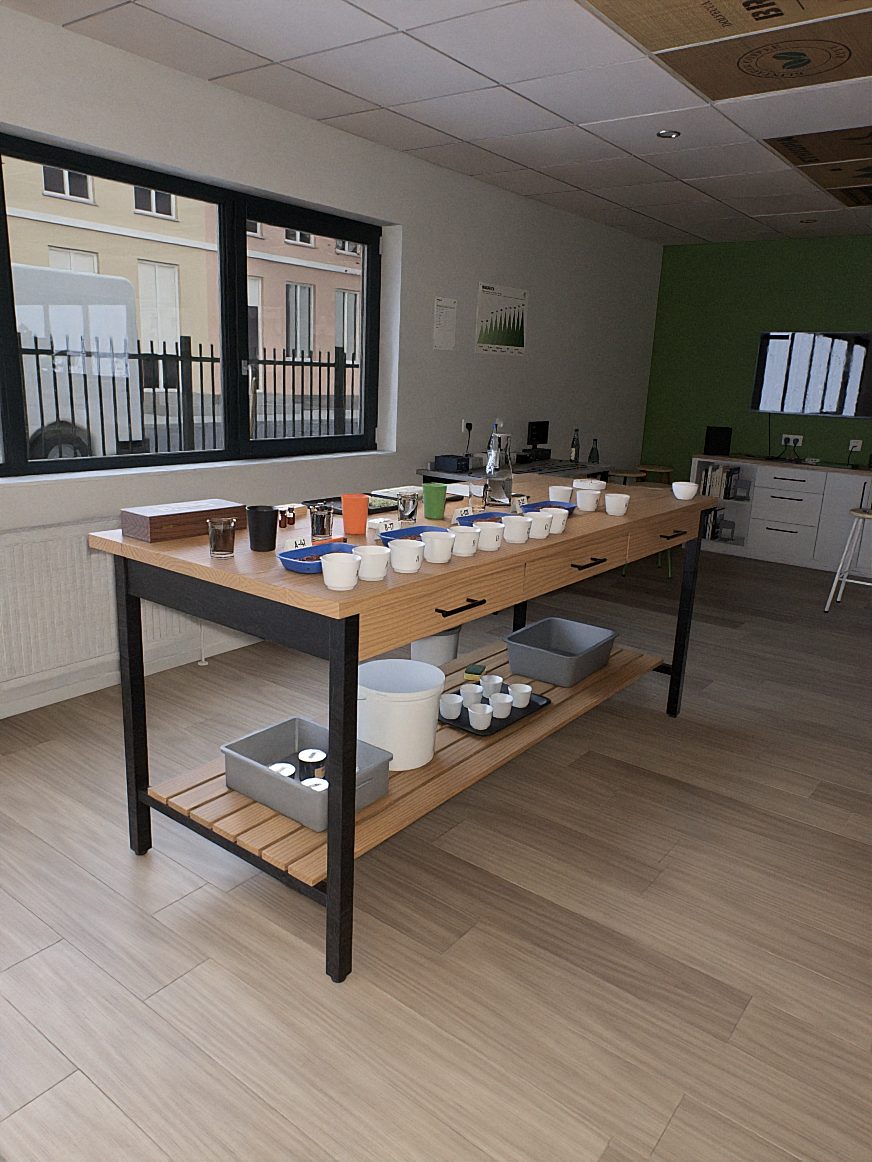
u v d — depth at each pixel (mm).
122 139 3213
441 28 2796
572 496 3192
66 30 2982
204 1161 1510
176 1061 1717
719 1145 1588
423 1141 1565
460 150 4338
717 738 3364
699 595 5566
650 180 4816
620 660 3509
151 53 3164
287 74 3314
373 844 2104
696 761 3154
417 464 5036
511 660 3279
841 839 2664
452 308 5012
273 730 2451
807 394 6618
